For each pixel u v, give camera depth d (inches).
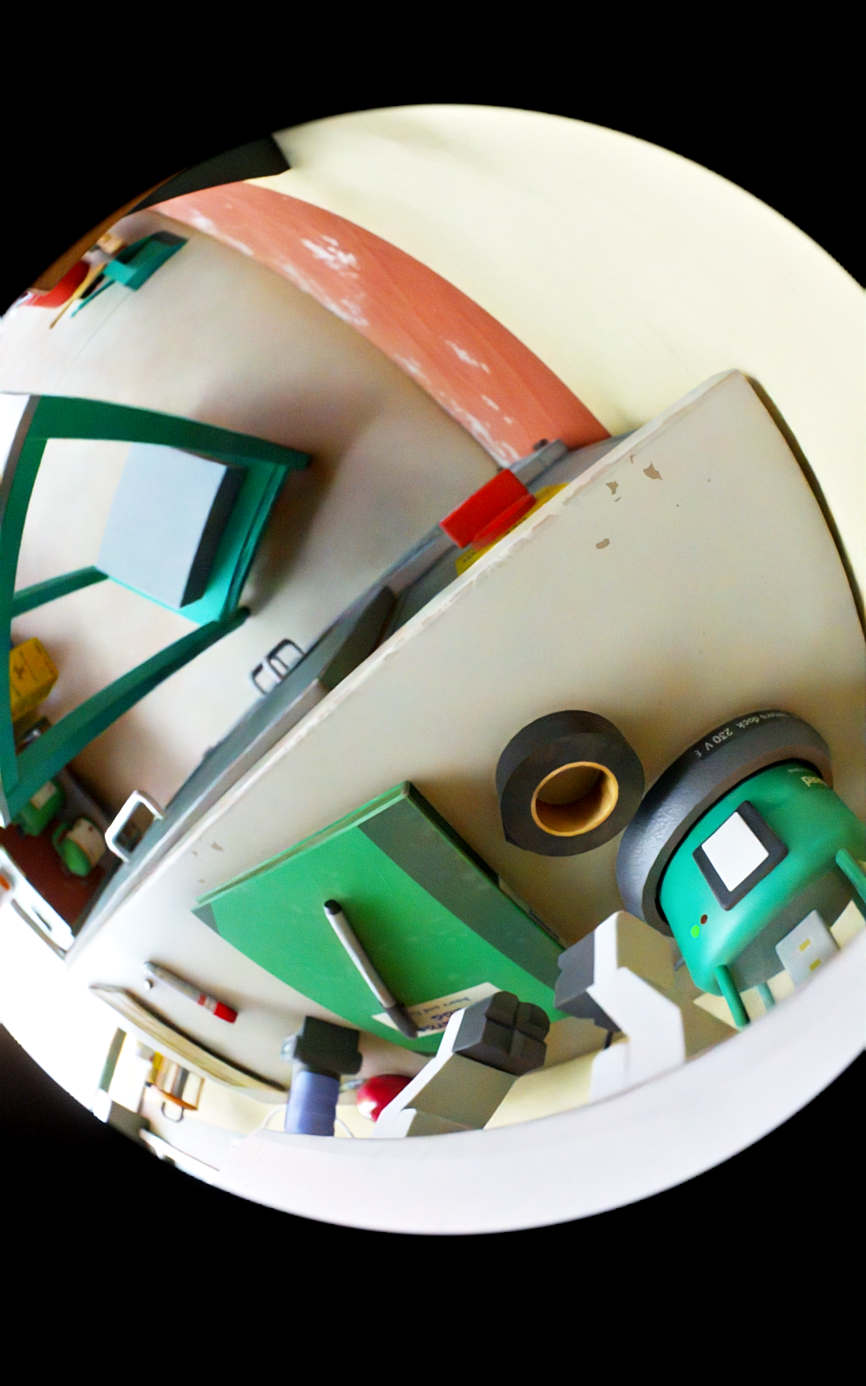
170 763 45.37
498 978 8.30
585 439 15.74
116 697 20.12
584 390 12.11
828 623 6.33
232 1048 11.66
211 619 34.32
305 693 7.88
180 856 7.84
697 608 6.30
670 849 6.49
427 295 14.12
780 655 6.53
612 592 6.24
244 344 31.70
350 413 34.72
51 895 36.95
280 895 7.45
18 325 21.82
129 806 13.79
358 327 30.22
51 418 7.25
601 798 6.81
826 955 3.46
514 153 3.11
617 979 2.16
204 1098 17.83
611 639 6.45
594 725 6.31
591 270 6.11
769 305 3.22
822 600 6.20
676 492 5.75
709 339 5.36
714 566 6.08
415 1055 10.73
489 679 6.63
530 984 8.43
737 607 6.28
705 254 3.29
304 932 7.80
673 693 6.73
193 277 27.55
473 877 7.23
